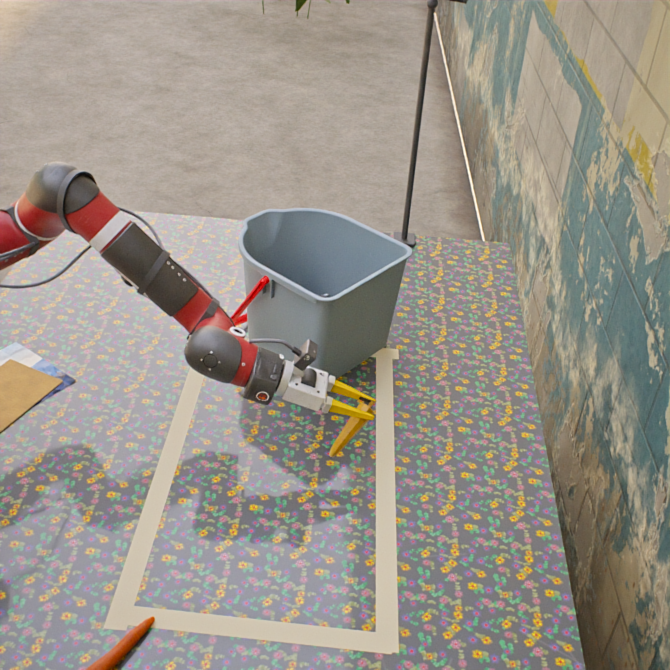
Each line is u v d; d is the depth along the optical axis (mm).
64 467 1710
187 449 1771
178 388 1920
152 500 1657
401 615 1487
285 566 1553
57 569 1518
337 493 1701
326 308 1786
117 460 1734
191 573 1529
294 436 1821
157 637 1424
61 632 1420
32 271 2250
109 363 1973
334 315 1814
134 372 1954
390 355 2061
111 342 2035
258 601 1491
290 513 1653
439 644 1446
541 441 1857
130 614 1455
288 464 1755
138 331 2075
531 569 1583
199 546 1577
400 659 1419
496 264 2421
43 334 2043
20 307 2122
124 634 1424
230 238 2443
